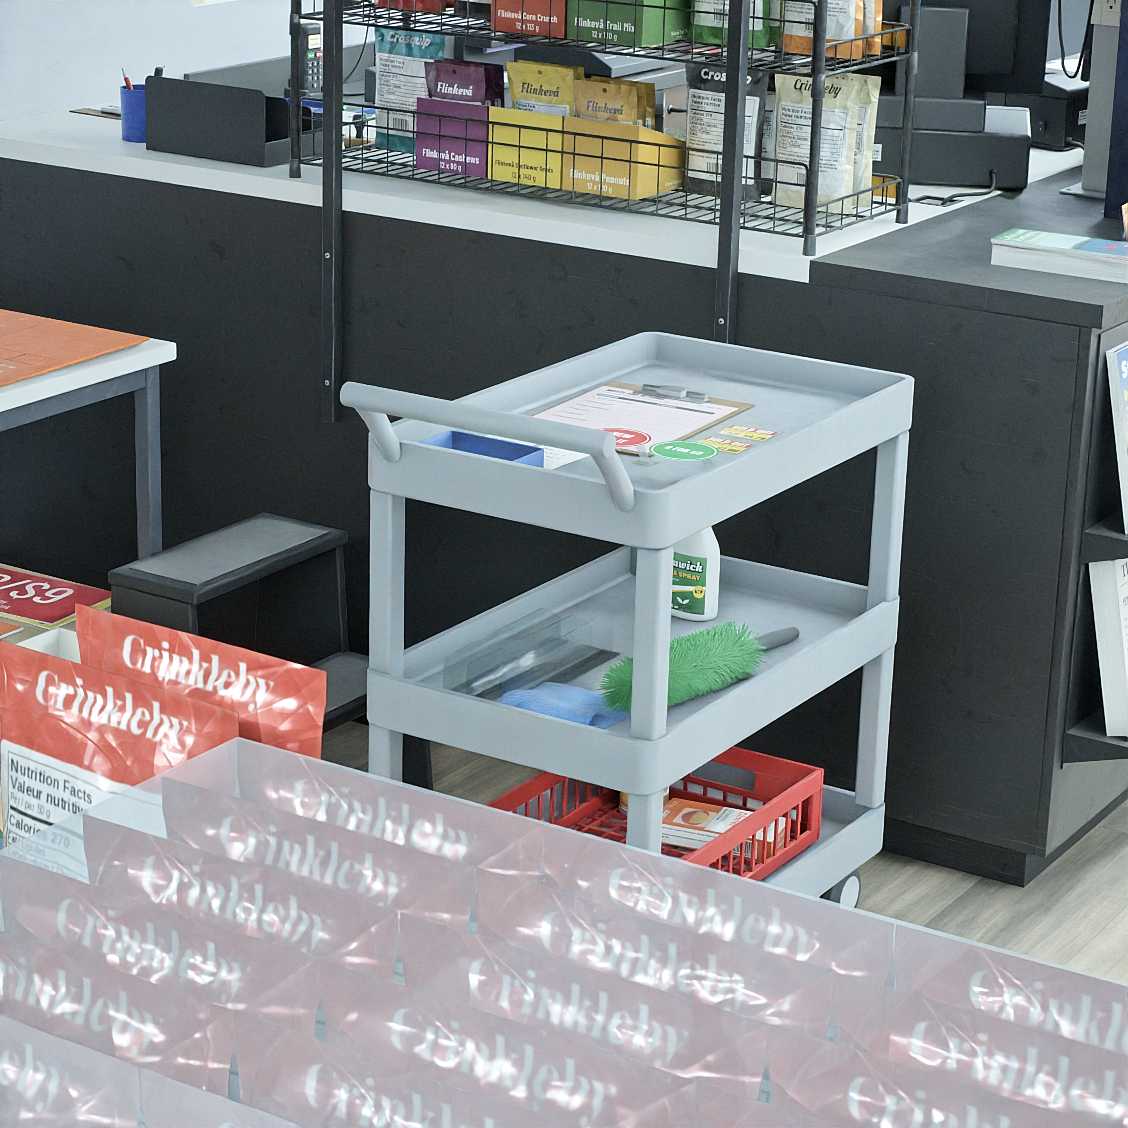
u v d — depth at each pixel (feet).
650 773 11.734
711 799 14.025
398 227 15.402
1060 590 13.818
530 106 15.309
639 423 12.830
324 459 16.087
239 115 16.039
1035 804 14.190
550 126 15.114
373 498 12.160
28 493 17.412
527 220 14.942
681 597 13.566
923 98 16.025
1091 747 14.054
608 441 11.079
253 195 15.884
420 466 11.931
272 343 16.078
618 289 14.747
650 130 14.925
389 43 16.046
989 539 13.956
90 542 17.233
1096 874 14.721
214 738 4.122
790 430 12.852
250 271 16.033
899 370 13.988
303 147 16.296
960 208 15.509
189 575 14.603
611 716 12.282
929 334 13.850
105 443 16.962
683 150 15.269
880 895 14.406
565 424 11.179
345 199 15.547
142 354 14.759
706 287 14.460
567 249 14.854
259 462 16.351
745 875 13.163
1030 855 14.529
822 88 13.931
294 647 15.763
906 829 14.826
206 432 16.511
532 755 11.998
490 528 15.581
